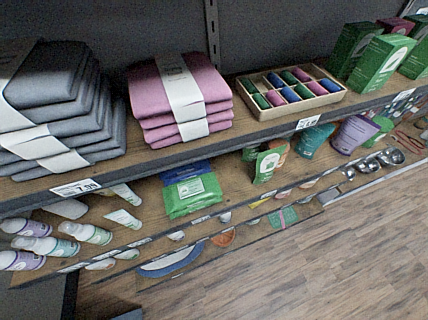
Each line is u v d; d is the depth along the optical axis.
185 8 0.379
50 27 0.329
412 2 0.568
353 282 1.206
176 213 0.545
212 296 1.147
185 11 0.383
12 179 0.311
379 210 1.516
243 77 0.475
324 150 0.757
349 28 0.457
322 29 0.540
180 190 0.522
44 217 0.566
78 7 0.322
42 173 0.304
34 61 0.248
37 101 0.217
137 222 0.529
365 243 1.356
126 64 0.421
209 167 0.665
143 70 0.350
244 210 0.920
